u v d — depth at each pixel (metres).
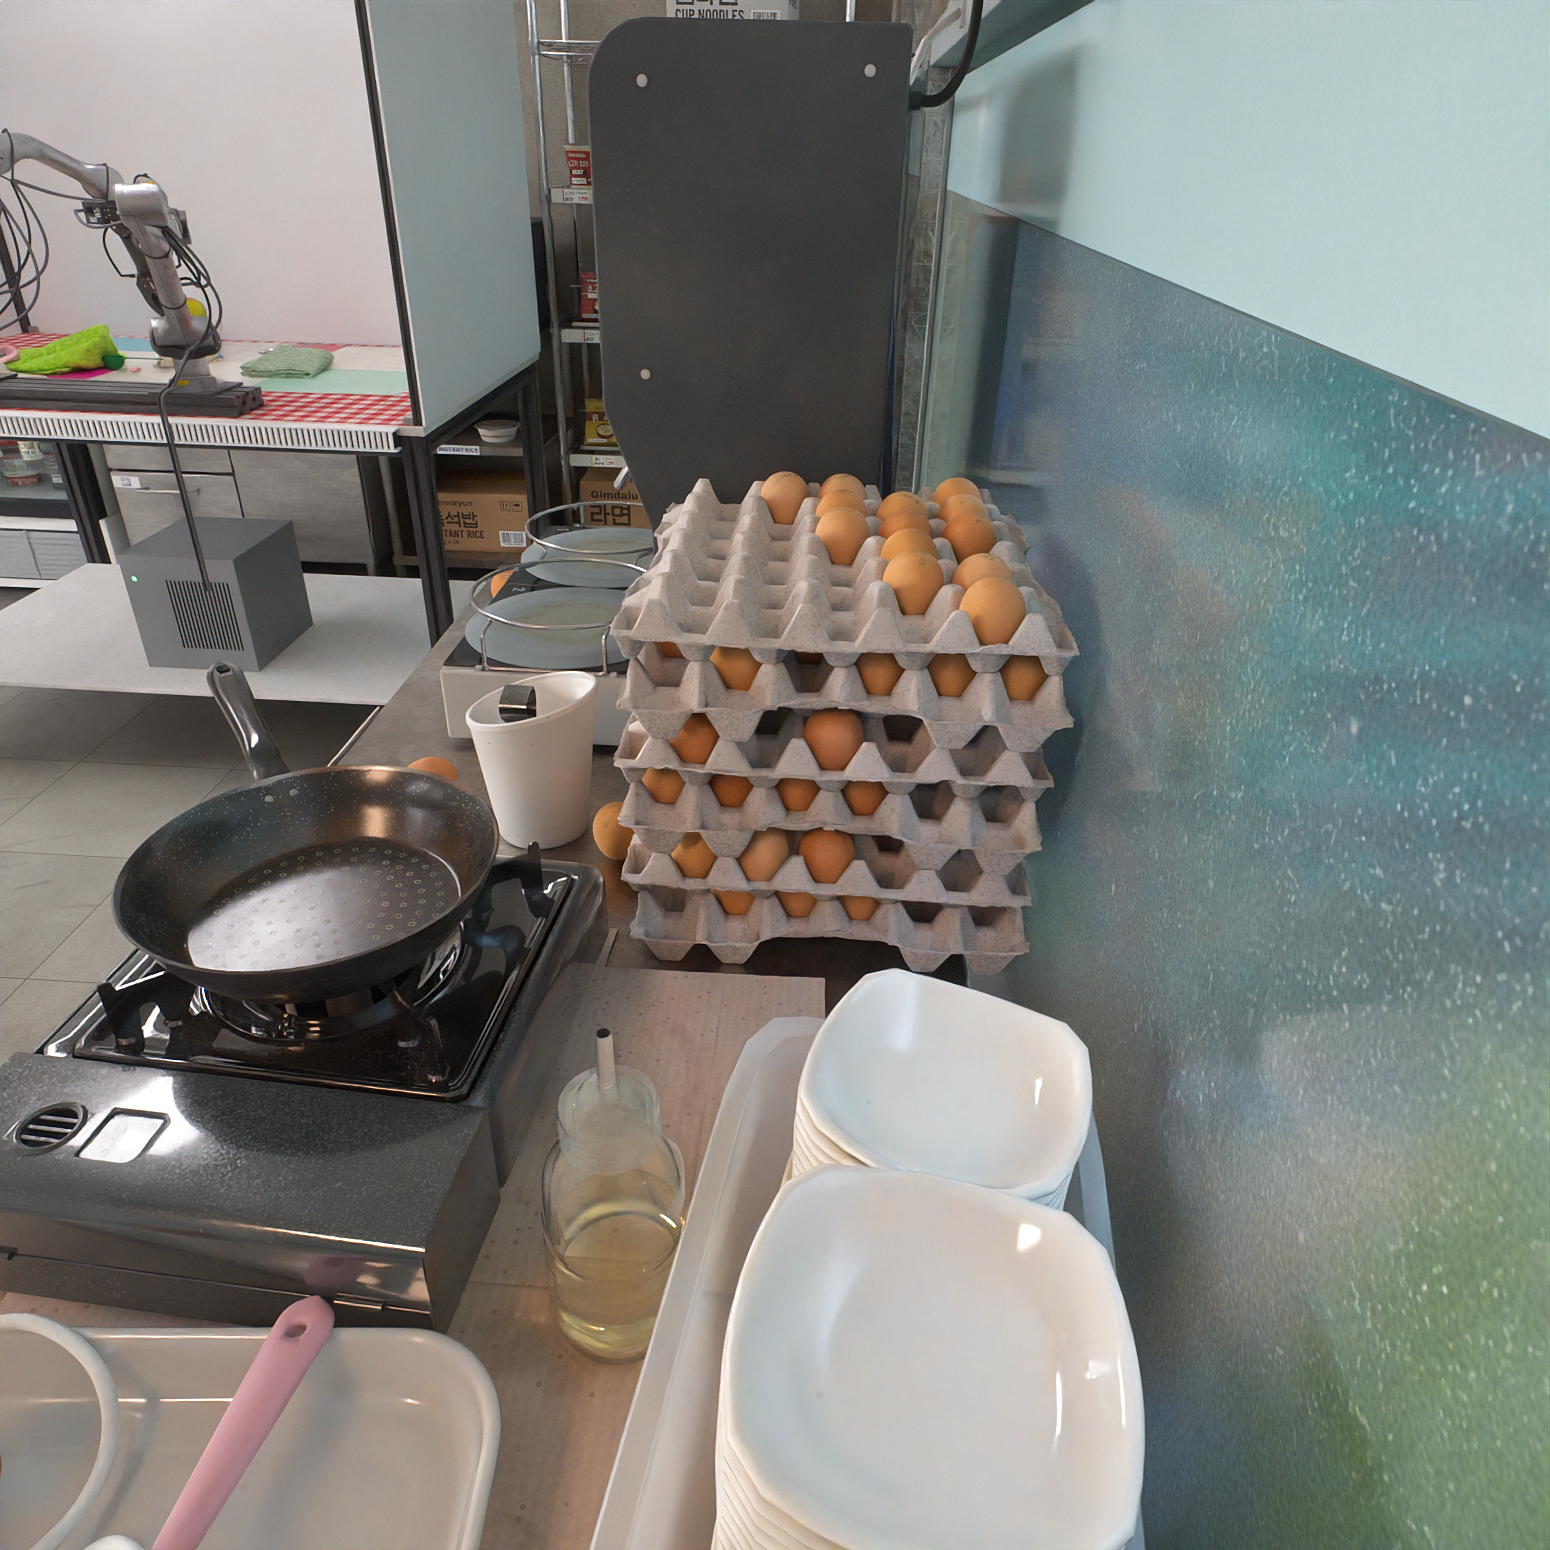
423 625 2.990
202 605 2.622
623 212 0.899
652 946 0.856
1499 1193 0.576
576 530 1.522
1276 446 0.683
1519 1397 0.531
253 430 2.192
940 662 0.763
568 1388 0.564
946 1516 0.327
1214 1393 1.167
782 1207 0.393
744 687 0.775
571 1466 0.531
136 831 2.497
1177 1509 1.069
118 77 2.733
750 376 0.959
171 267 2.013
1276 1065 0.706
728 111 0.859
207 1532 0.496
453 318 2.316
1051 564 1.591
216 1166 0.565
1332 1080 0.713
